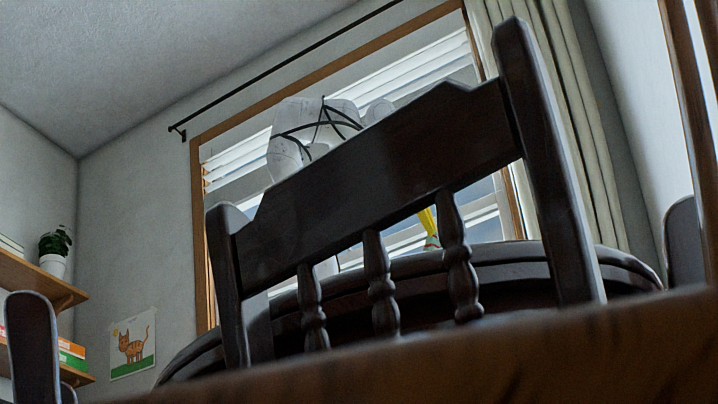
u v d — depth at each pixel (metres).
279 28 2.744
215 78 3.020
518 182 1.878
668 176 1.250
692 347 0.084
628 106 1.589
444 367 0.095
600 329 0.090
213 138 2.889
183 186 3.001
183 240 2.921
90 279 3.265
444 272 0.838
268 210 0.825
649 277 0.889
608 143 1.802
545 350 0.091
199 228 2.855
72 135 3.382
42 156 3.340
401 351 0.099
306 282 0.776
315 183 0.774
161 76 3.011
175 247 2.943
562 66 1.839
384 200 0.702
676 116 1.050
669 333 0.086
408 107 0.686
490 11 2.058
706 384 0.082
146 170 3.189
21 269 2.783
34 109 3.200
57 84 3.050
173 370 1.139
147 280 3.007
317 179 0.772
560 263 0.543
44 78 3.013
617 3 1.364
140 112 3.230
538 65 0.574
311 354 0.758
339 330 0.905
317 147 2.525
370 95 2.441
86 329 3.197
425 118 0.670
